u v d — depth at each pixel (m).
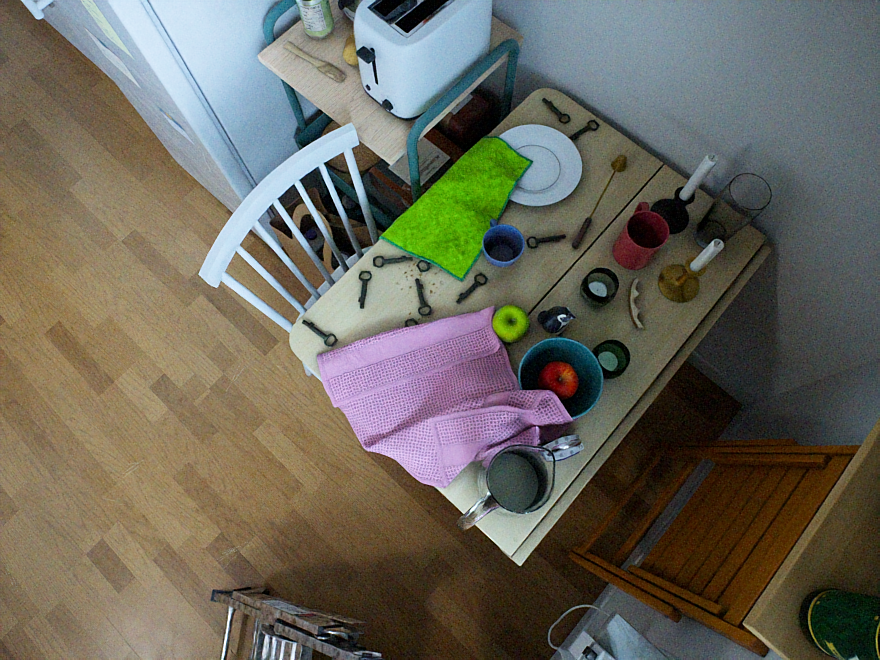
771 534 1.007
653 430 1.765
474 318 1.093
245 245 1.984
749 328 1.477
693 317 1.101
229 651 1.596
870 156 0.899
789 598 0.532
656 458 1.613
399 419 1.040
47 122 2.163
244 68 1.284
